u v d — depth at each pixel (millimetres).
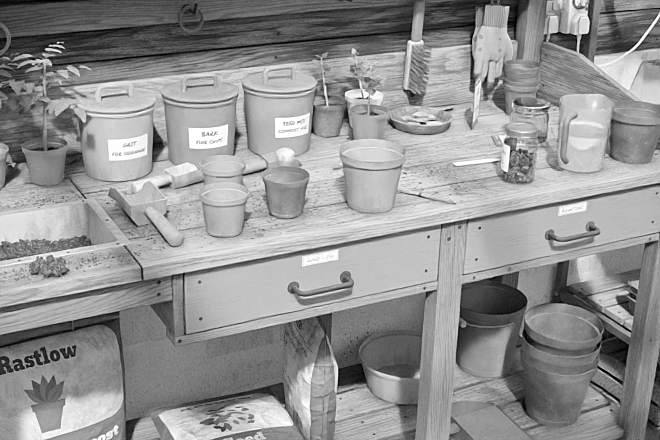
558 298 3171
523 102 2447
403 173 2268
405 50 2661
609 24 2942
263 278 1957
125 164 2165
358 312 2890
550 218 2242
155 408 2697
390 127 2559
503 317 2761
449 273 2165
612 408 2731
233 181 2047
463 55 2705
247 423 2431
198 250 1880
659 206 2386
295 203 2008
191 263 1854
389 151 2104
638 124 2307
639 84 3080
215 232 1927
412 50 2595
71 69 2104
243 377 2788
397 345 2889
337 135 2485
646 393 2606
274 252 1926
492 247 2194
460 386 2812
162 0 2283
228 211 1903
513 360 2942
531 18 2731
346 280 2029
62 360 2267
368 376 2740
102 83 2301
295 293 2003
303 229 1978
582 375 2563
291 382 2539
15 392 2215
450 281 2174
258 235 1948
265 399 2577
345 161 2024
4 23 2146
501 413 2690
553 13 2802
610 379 3120
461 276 2183
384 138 2482
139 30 2322
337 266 2026
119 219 1999
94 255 1850
